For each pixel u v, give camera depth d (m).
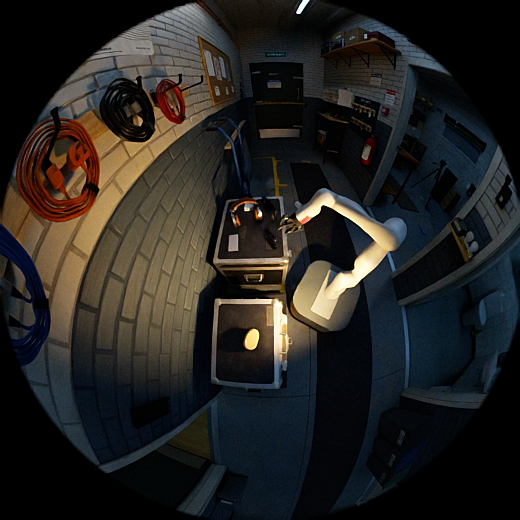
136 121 0.256
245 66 1.407
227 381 0.579
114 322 0.272
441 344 0.742
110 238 0.283
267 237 0.929
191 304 0.748
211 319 1.000
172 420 0.340
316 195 0.579
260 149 2.819
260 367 0.609
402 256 1.381
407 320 1.035
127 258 0.353
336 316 0.928
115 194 0.280
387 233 0.355
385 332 1.041
